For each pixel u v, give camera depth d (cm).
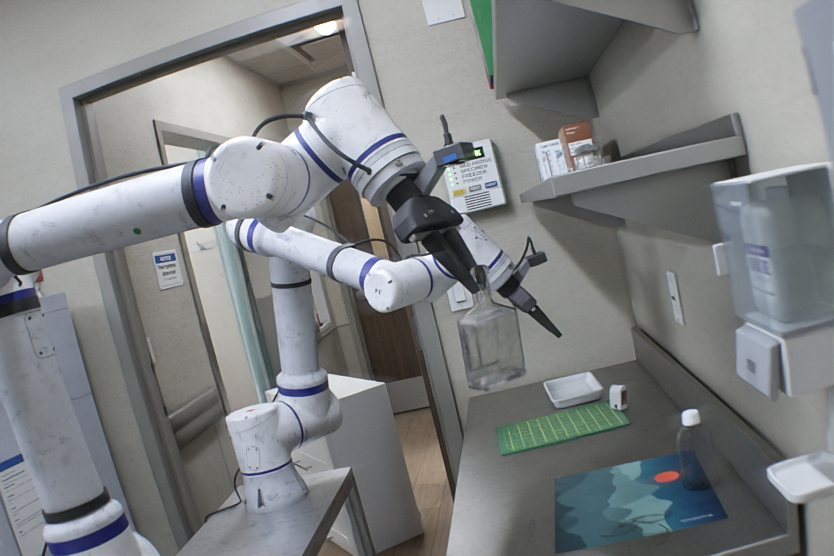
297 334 210.3
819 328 64.7
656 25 94.6
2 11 228.6
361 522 225.0
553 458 149.4
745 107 84.6
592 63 177.0
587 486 129.8
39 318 114.5
